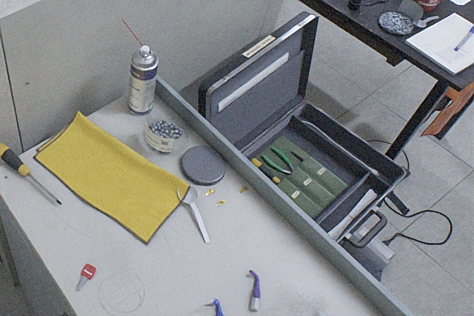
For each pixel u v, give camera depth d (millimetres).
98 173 1120
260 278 957
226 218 1037
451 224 1912
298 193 1520
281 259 977
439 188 2013
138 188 1090
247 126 1590
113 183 1101
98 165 1132
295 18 1487
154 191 1083
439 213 1945
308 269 962
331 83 2385
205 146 1134
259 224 1025
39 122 1229
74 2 1038
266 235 1009
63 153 1158
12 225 1162
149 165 1102
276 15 1583
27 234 1043
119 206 1065
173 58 1394
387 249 1791
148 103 1188
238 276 962
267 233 1012
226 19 1423
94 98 1298
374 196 1502
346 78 2398
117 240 1023
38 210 1076
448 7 1618
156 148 1131
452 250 1856
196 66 1495
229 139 1558
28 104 1161
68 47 1116
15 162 1128
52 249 1020
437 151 2119
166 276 971
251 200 1059
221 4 1359
